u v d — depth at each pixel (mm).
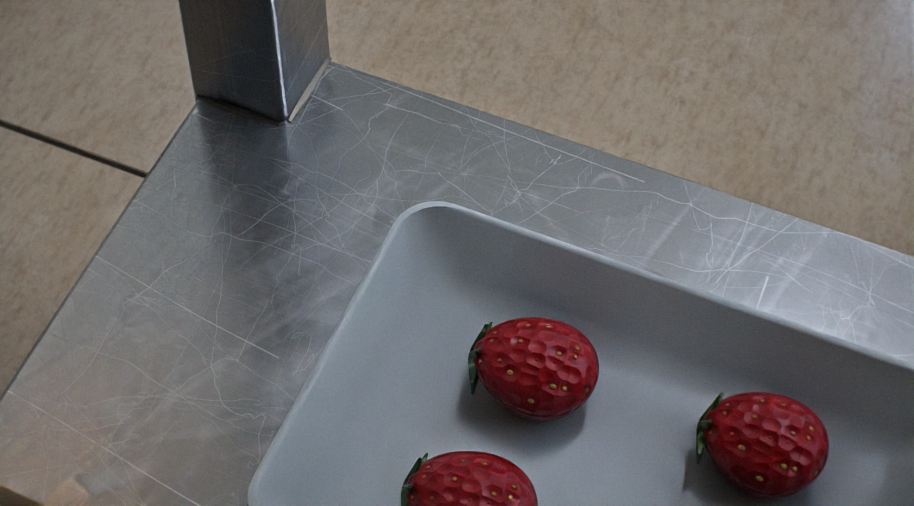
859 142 883
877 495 509
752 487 494
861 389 515
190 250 569
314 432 505
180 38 926
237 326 551
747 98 901
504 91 903
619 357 537
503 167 590
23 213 855
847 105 899
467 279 550
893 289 559
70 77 910
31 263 837
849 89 905
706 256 567
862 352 510
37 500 513
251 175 588
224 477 518
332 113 604
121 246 570
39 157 877
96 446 524
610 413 527
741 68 914
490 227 539
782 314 554
